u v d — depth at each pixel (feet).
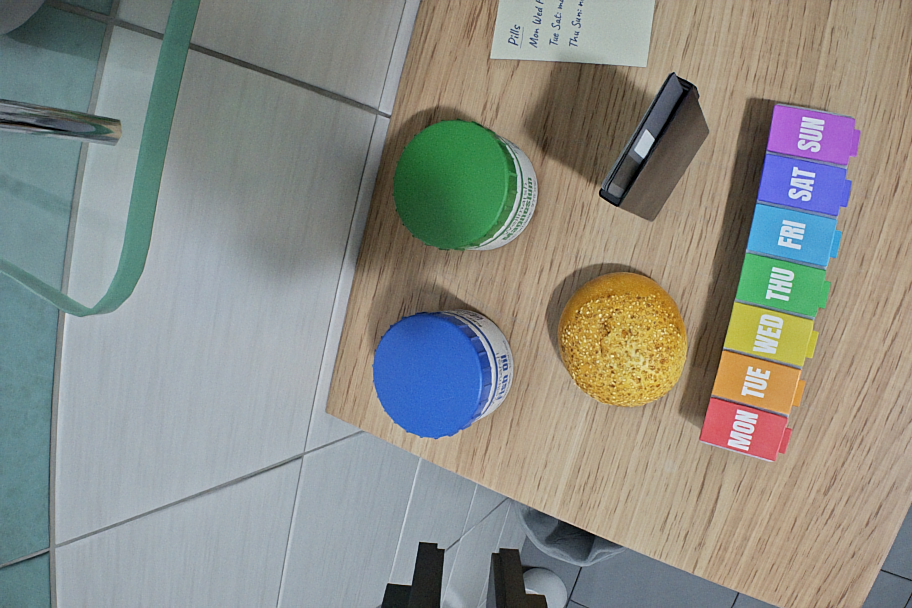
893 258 0.974
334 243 1.358
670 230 1.142
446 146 1.137
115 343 0.923
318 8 1.084
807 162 0.956
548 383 1.263
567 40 1.197
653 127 0.813
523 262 1.271
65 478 0.894
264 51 1.010
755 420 1.017
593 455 1.231
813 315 0.967
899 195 0.962
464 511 2.759
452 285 1.343
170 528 1.143
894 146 0.959
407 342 1.197
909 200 0.955
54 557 0.909
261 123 1.061
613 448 1.213
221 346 1.141
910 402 0.972
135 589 1.091
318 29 1.103
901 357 0.976
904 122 0.947
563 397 1.251
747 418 1.023
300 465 1.496
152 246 0.936
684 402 1.149
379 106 1.355
